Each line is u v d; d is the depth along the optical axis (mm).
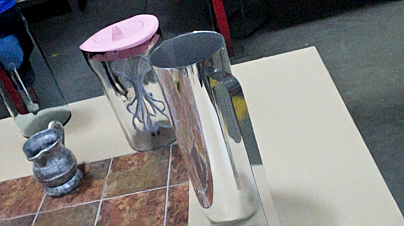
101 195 754
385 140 1930
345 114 770
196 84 509
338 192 628
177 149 808
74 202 757
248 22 3370
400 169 1771
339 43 2745
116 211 711
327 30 2931
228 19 3482
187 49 584
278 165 706
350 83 2357
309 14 3211
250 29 3255
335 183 644
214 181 581
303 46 2831
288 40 2954
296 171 685
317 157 699
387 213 578
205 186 591
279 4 3510
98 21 4313
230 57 2939
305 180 664
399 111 2067
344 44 2719
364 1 3157
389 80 2290
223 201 598
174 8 4065
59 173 759
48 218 739
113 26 723
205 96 519
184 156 585
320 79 882
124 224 682
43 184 770
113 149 862
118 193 747
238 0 3816
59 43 4069
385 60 2455
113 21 4198
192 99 519
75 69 3466
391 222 565
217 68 513
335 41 2779
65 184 780
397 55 2466
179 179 737
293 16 3252
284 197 646
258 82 933
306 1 3422
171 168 767
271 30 3149
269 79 932
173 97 526
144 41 719
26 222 745
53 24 4609
